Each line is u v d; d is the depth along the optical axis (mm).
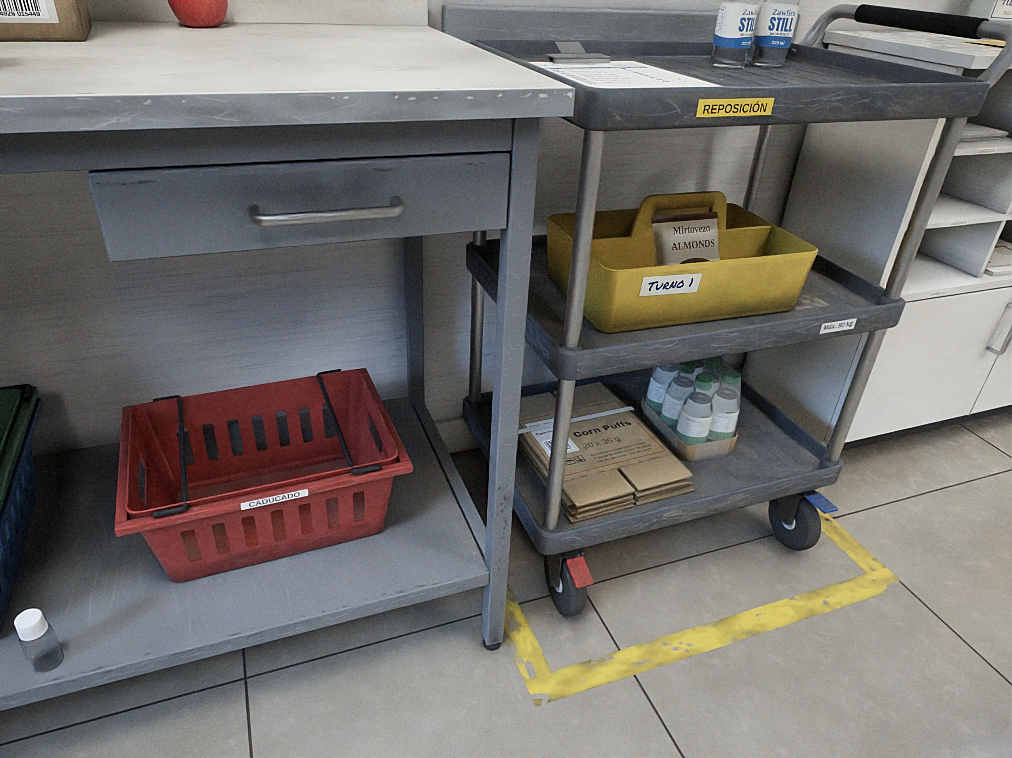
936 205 1473
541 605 1278
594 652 1198
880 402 1581
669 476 1273
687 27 1306
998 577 1391
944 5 1510
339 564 1088
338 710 1086
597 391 1505
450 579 1073
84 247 1153
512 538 1418
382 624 1226
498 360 901
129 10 989
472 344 1390
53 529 1122
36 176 1079
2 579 963
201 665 1141
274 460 1261
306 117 631
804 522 1368
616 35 1266
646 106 811
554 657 1186
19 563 1059
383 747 1040
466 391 1583
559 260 1169
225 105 603
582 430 1381
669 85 958
